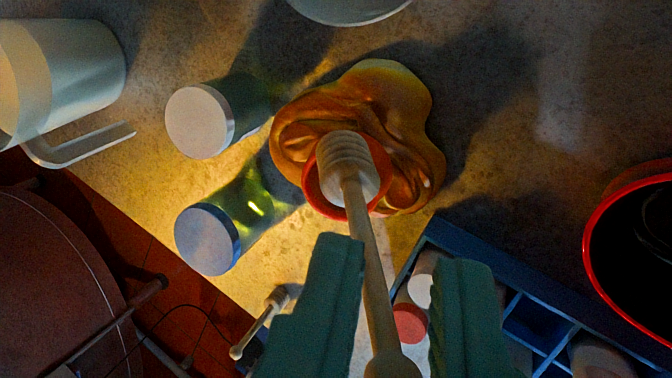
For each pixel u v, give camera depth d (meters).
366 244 0.142
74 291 1.642
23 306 1.518
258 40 0.515
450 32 0.414
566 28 0.368
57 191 2.247
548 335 0.399
